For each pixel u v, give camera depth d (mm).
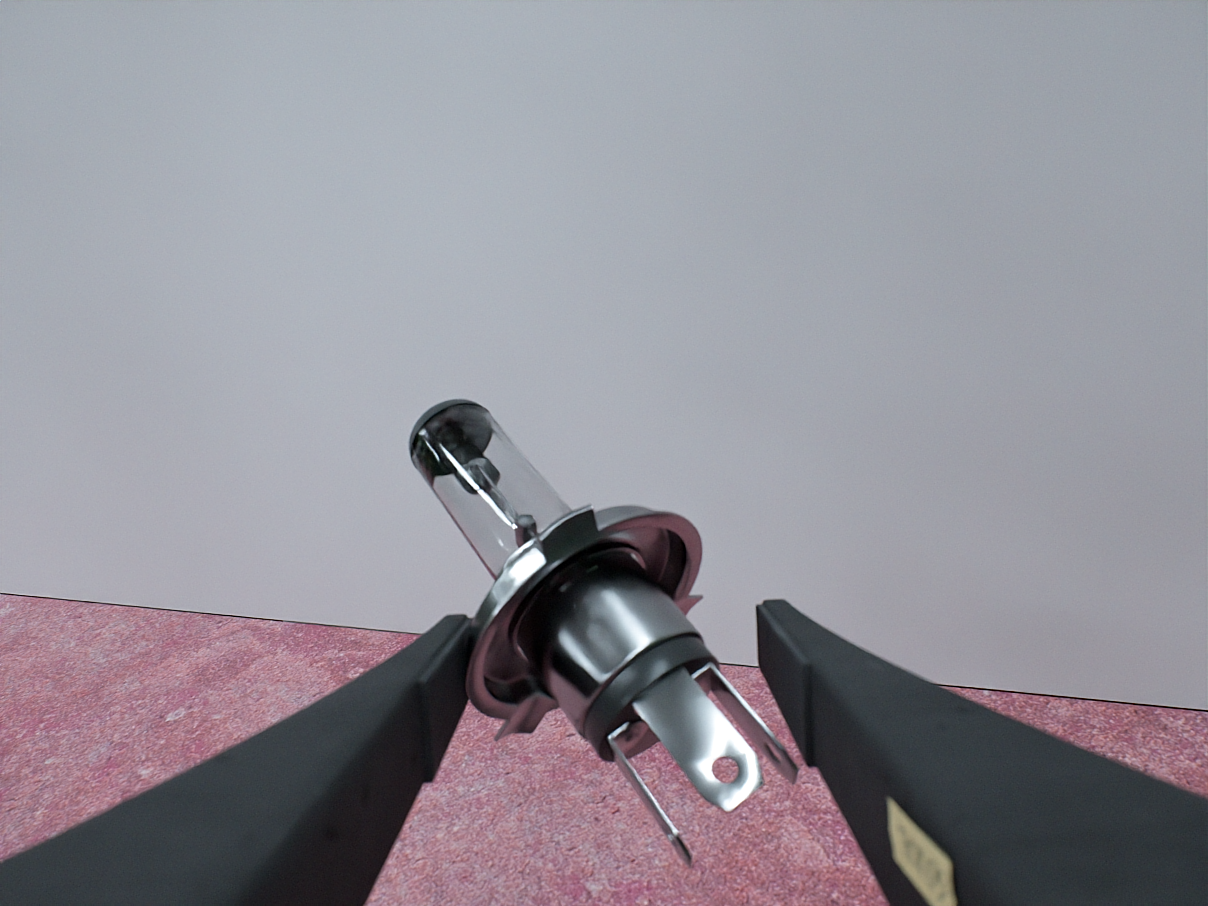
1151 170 214
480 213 269
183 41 272
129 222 309
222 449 345
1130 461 247
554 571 111
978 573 276
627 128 245
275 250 297
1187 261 221
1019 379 246
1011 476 259
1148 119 210
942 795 56
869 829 70
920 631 292
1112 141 214
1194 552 254
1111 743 266
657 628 105
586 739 109
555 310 277
